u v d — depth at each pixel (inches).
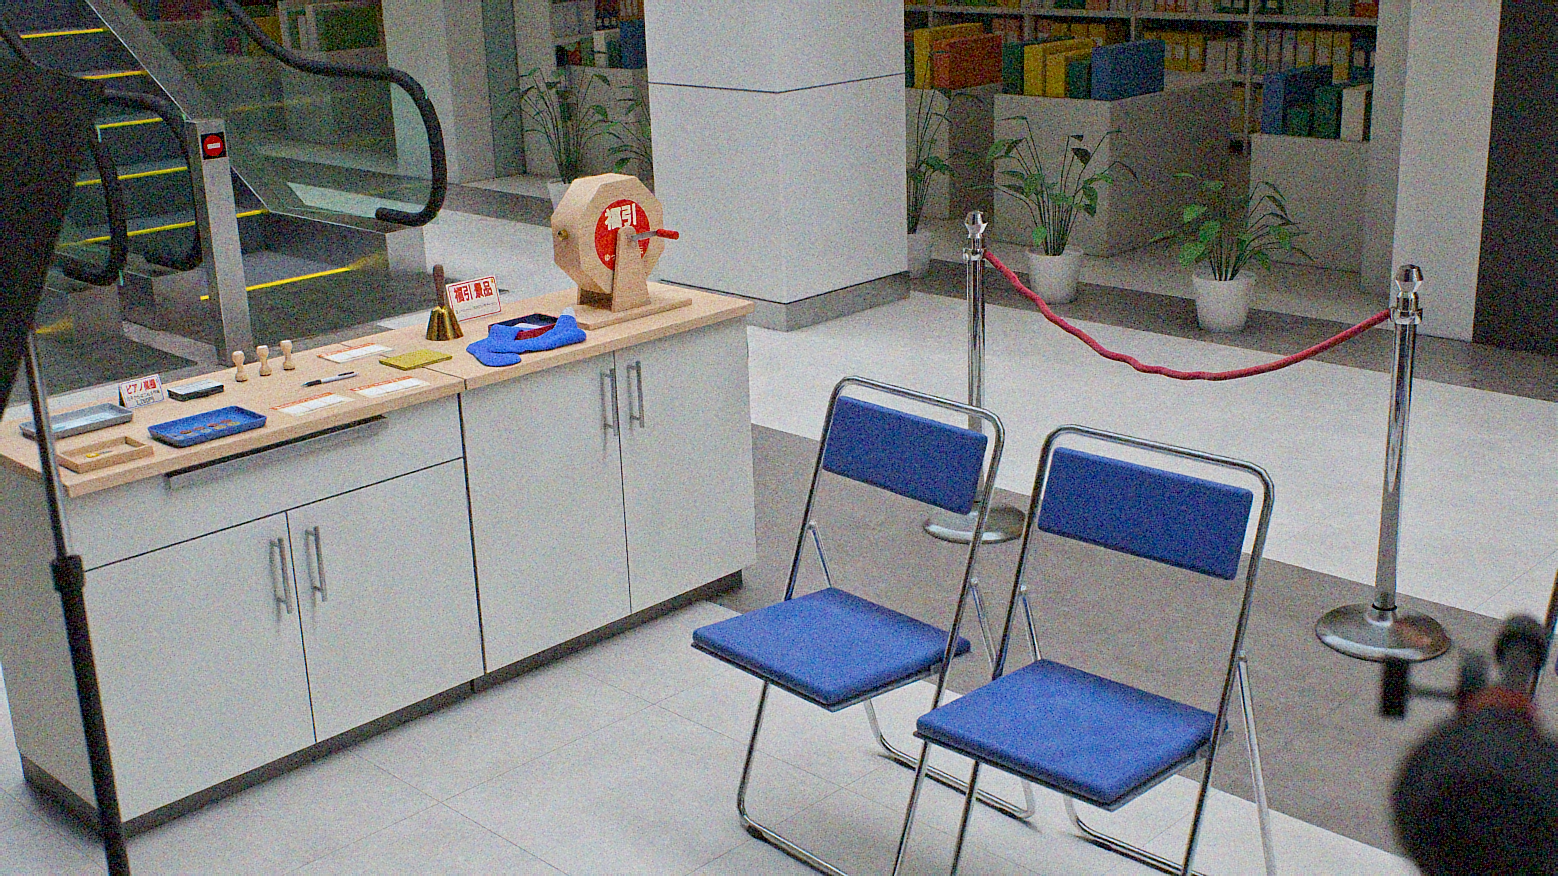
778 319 290.66
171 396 149.02
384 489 149.19
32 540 135.40
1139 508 116.84
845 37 287.21
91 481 128.98
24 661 143.37
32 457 134.37
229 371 156.81
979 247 190.62
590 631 172.78
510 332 162.67
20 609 141.05
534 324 169.03
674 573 176.36
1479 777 16.94
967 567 125.09
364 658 151.01
